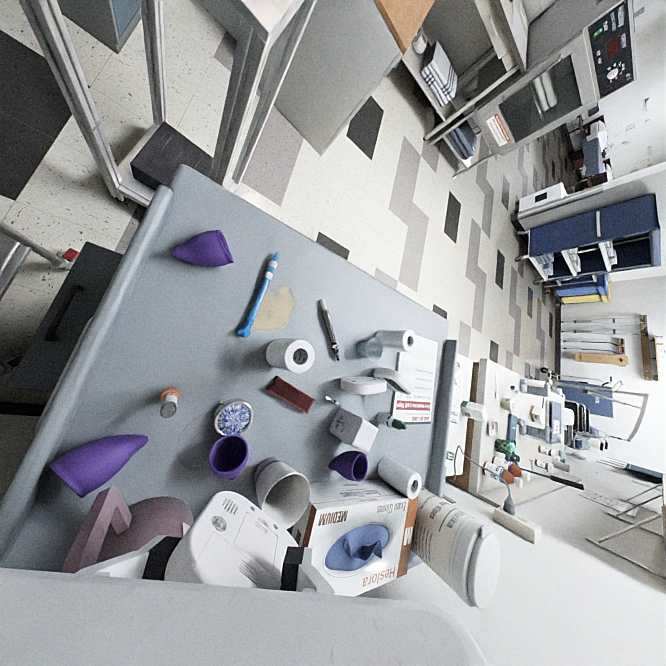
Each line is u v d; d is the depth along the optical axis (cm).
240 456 30.7
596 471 239.2
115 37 98.7
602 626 48.3
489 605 46.9
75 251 88.5
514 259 406.7
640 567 74.8
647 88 616.9
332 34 110.1
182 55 120.3
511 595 50.8
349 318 44.5
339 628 7.2
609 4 148.5
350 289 45.0
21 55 88.4
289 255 37.7
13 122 86.4
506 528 79.3
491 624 42.9
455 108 266.4
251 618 7.3
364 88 123.8
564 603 52.1
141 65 109.9
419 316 58.0
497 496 100.7
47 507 21.7
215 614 7.3
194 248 26.9
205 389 29.7
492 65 214.6
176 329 28.2
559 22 173.2
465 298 291.0
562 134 735.7
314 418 38.9
